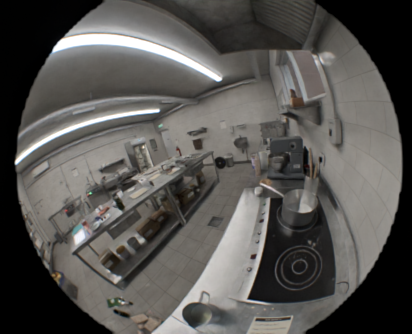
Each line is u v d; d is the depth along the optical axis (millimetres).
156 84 2015
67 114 731
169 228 1593
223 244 509
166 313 422
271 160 958
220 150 4284
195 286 305
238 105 3348
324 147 573
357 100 130
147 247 1237
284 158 883
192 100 3560
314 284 113
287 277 200
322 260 175
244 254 419
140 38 619
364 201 140
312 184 547
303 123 990
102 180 3148
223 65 1908
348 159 287
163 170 2258
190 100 3468
